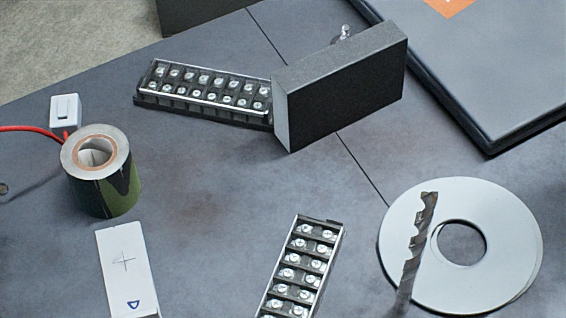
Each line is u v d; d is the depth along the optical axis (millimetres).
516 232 607
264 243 617
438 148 660
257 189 644
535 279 592
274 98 633
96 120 686
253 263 608
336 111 652
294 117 629
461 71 669
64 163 601
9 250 619
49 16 2058
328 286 595
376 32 635
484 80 663
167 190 646
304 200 637
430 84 680
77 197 624
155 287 599
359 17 742
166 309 589
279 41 728
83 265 610
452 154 656
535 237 604
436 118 676
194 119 683
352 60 620
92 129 617
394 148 661
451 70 670
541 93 654
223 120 678
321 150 662
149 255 614
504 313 578
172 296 595
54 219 634
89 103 697
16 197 646
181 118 684
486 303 576
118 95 700
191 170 655
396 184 642
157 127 680
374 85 654
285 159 658
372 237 617
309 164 655
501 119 641
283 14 747
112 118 687
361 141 666
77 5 2076
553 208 625
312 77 612
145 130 679
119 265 604
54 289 600
